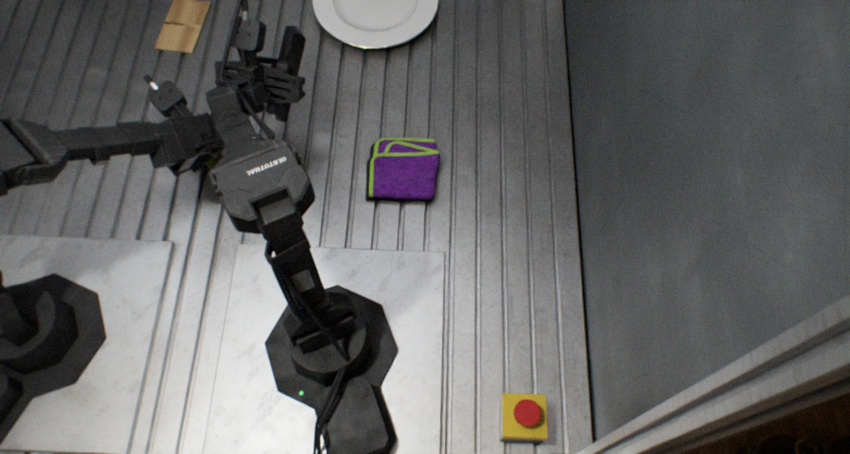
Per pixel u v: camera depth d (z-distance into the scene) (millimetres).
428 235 1231
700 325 685
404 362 1102
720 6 669
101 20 1427
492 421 1078
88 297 1132
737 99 624
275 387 1082
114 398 1070
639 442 738
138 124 970
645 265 862
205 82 1355
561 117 1332
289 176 739
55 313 1045
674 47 791
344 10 1431
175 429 1065
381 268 1173
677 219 759
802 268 506
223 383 1083
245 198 726
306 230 1218
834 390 439
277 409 1067
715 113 670
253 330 1121
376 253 1185
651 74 869
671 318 765
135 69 1367
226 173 750
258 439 1047
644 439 723
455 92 1369
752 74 597
